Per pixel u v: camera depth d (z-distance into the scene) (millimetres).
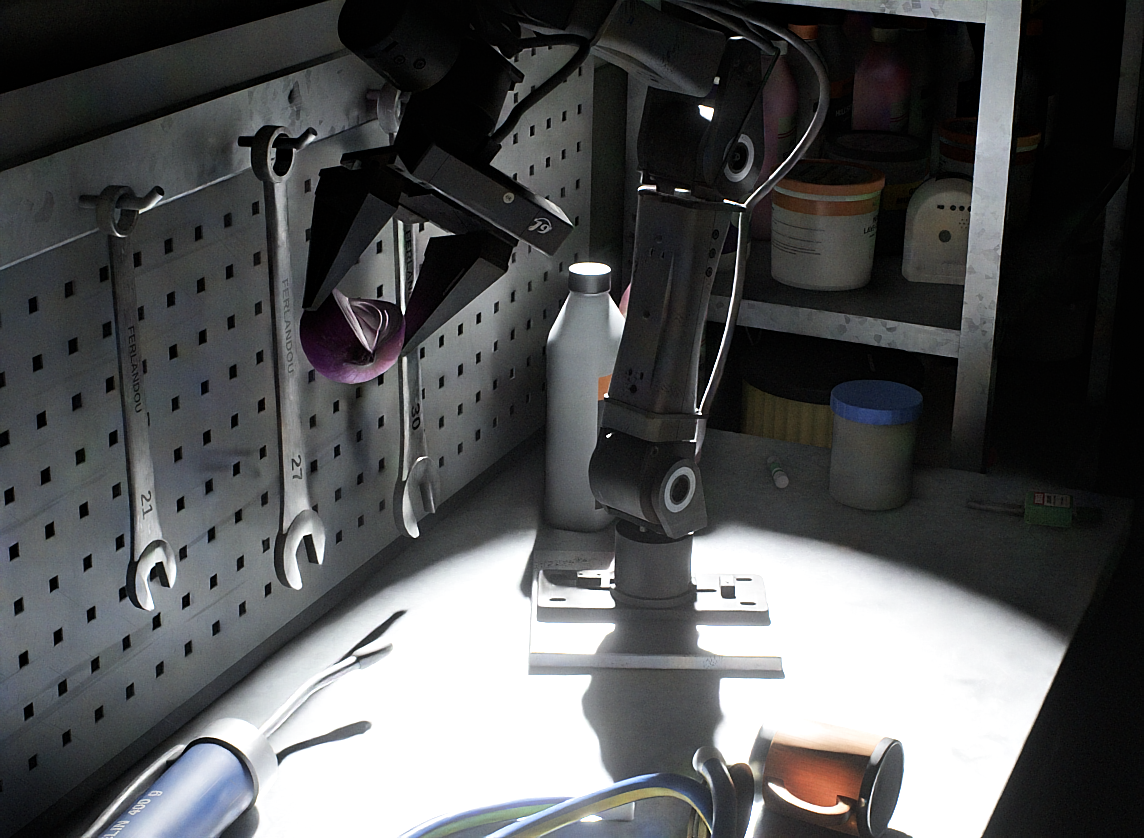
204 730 1406
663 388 1617
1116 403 4817
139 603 1355
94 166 1300
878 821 1413
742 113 1577
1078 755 3242
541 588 1713
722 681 1615
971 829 1413
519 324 1989
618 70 2182
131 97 1335
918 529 1907
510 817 1405
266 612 1614
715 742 1524
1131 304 5414
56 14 1281
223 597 1549
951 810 1437
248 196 1492
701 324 1626
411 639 1672
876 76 2500
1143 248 5354
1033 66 2601
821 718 1561
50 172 1258
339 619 1703
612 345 1830
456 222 1392
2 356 1252
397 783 1457
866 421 1909
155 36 1386
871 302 2233
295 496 1531
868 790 1362
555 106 1986
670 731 1538
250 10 1493
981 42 3879
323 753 1494
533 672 1623
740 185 1598
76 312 1318
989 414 2178
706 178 1576
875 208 2263
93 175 1300
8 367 1260
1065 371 5029
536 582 1748
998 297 2123
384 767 1478
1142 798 3117
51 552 1333
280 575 1532
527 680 1610
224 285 1481
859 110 2519
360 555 1751
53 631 1348
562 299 2080
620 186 2241
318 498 1666
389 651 1560
